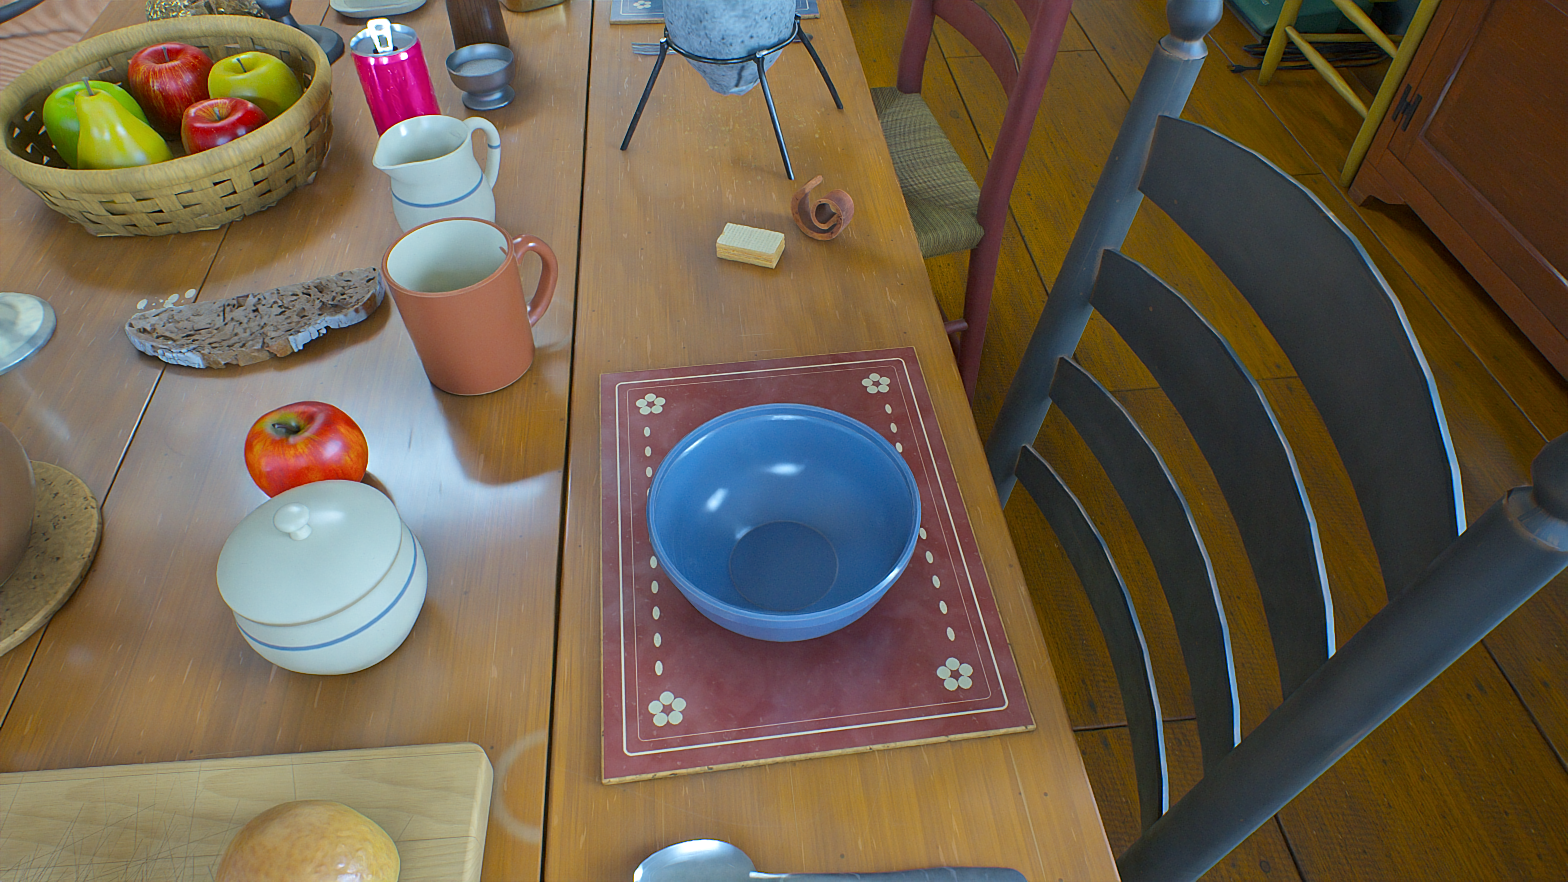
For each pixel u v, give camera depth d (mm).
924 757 520
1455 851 1217
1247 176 562
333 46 1024
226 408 689
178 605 582
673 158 901
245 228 829
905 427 672
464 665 555
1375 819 1243
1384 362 464
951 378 711
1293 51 2567
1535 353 1816
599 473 649
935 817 499
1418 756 1299
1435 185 1897
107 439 669
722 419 584
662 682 543
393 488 641
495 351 672
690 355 726
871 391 695
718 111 956
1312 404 1729
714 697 537
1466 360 1804
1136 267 666
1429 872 1200
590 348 730
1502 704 1349
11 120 835
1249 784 509
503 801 504
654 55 1030
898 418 678
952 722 529
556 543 612
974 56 2573
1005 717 531
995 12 2740
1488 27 1750
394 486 642
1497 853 1215
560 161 897
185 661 557
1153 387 1758
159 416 684
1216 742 573
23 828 472
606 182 874
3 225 831
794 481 612
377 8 1073
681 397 690
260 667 554
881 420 677
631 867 482
